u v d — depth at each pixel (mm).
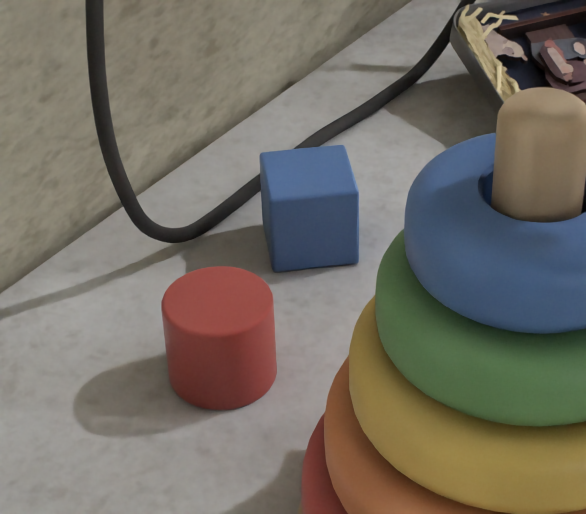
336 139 604
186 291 467
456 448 336
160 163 598
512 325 322
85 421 469
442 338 330
